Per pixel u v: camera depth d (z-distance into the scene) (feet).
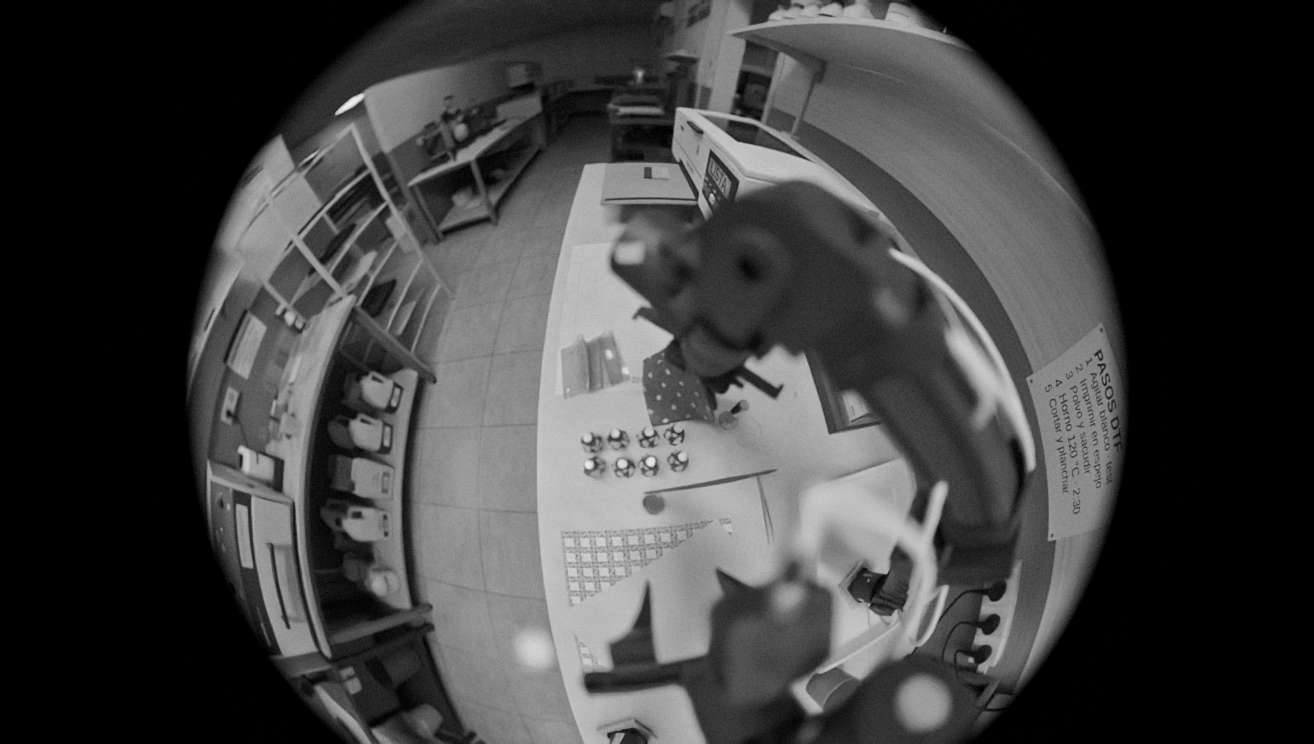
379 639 1.668
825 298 0.265
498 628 2.775
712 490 1.321
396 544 2.621
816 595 0.212
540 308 5.128
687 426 1.445
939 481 0.268
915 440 0.283
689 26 2.561
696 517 1.263
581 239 2.009
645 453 1.375
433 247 6.083
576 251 1.937
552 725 1.936
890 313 0.222
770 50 6.418
